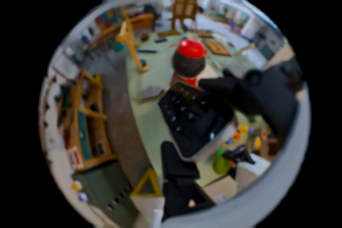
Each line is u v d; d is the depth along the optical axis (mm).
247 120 435
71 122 492
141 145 1213
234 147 400
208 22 2440
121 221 253
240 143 405
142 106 433
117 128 1249
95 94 1148
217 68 504
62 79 376
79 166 391
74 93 567
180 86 120
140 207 374
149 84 460
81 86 672
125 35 216
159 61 552
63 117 484
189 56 214
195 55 208
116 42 242
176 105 102
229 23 2521
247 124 429
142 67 518
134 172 1115
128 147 1197
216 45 608
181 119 83
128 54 577
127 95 1368
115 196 555
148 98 438
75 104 537
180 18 746
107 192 492
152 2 1012
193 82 359
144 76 471
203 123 64
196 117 72
